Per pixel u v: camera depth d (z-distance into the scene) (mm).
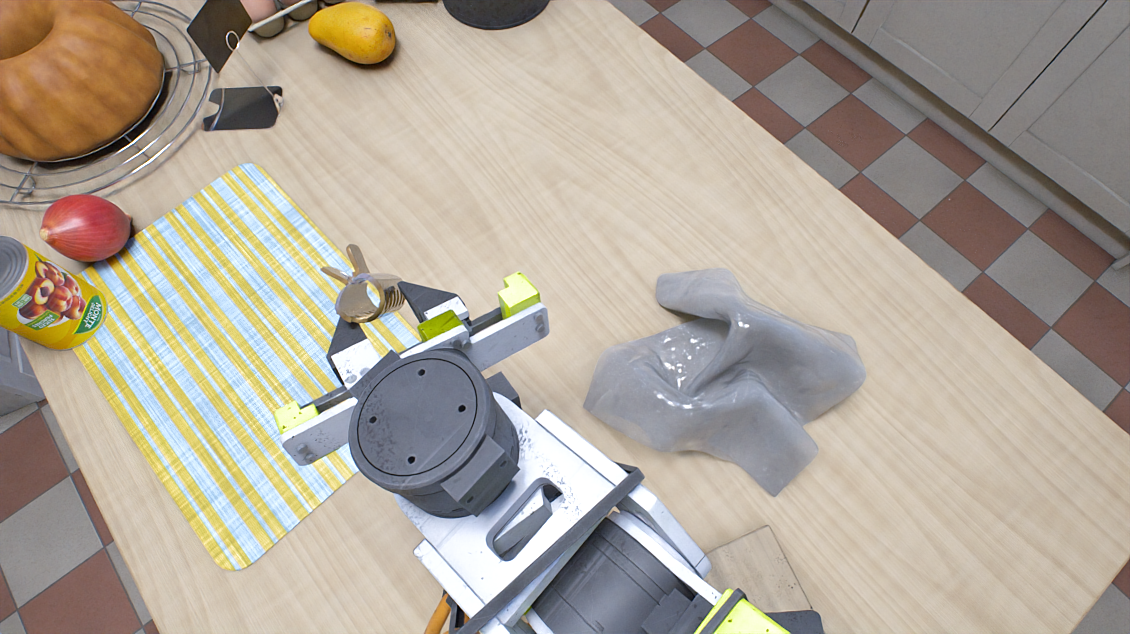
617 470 236
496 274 627
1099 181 1362
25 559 1238
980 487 535
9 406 1341
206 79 740
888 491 535
